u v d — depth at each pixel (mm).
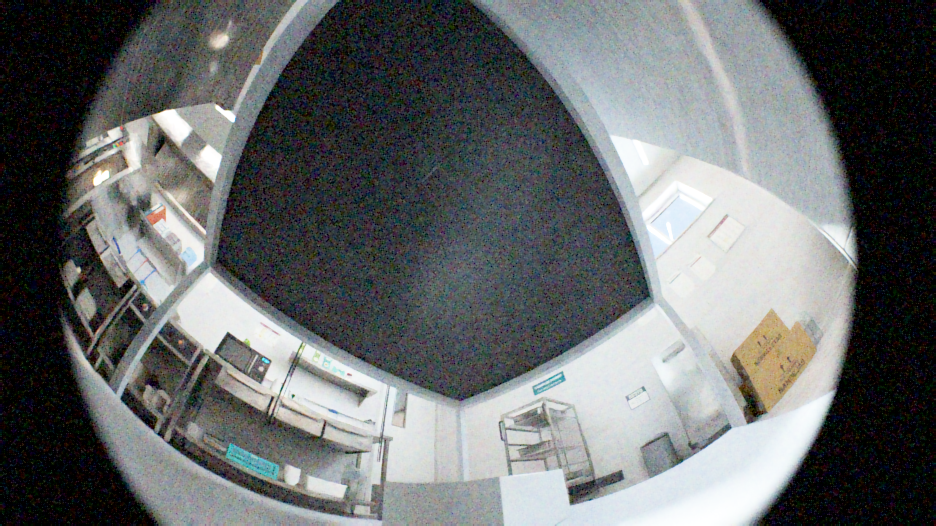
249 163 375
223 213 427
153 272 1057
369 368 790
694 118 244
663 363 1123
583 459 1389
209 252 455
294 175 408
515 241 525
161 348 763
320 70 296
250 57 258
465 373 854
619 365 1731
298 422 1236
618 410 1471
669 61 195
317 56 278
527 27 249
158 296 1054
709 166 1687
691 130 275
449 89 343
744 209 1156
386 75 320
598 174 434
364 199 454
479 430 2425
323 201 449
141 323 606
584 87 525
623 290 640
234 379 1055
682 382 931
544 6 314
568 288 618
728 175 1407
